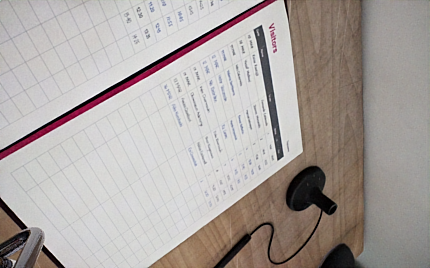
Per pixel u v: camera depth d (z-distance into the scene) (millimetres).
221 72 364
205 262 509
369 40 494
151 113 340
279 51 395
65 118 300
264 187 507
